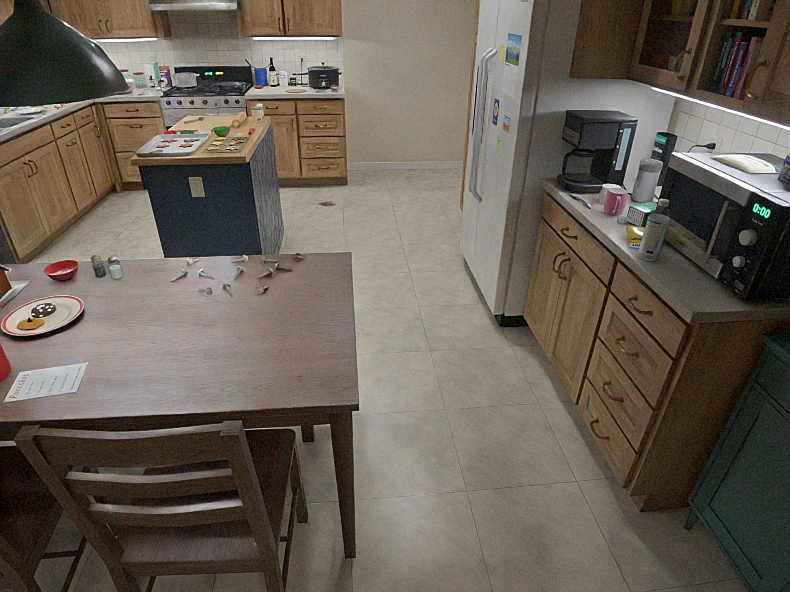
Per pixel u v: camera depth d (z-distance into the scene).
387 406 2.319
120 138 4.529
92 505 1.060
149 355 1.417
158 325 1.548
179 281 1.792
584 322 2.050
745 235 1.345
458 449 2.101
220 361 1.400
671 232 1.702
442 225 4.207
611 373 1.853
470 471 2.001
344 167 4.899
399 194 4.866
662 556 1.686
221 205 2.806
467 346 2.734
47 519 1.279
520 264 2.666
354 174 5.408
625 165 2.152
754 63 1.589
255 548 1.225
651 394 1.591
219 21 4.650
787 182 1.390
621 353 1.766
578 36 2.071
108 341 1.470
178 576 1.603
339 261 1.949
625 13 2.039
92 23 4.271
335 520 1.800
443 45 4.979
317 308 1.650
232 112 4.506
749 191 1.349
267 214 3.238
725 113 2.003
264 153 3.201
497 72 2.532
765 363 1.378
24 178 3.358
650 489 1.770
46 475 0.947
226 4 4.207
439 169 5.621
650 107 2.289
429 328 2.879
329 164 4.874
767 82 1.423
